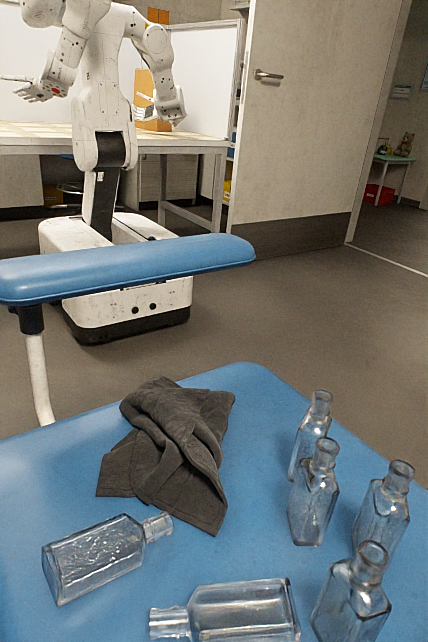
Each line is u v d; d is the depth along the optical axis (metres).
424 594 0.437
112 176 1.762
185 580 0.430
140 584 0.422
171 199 3.708
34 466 0.537
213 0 3.747
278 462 0.582
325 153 2.716
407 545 0.485
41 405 0.683
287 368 1.715
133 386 1.528
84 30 1.284
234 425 0.639
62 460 0.550
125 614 0.397
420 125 4.554
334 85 2.513
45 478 0.523
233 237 0.775
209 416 0.600
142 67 2.427
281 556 0.461
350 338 1.979
